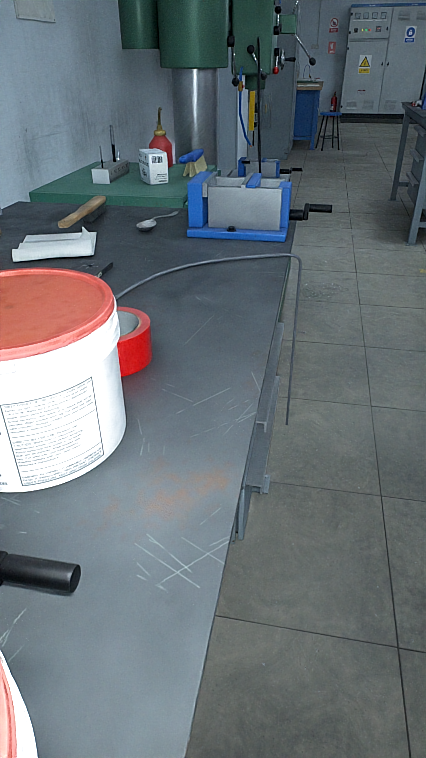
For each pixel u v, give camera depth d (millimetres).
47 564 340
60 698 311
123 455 500
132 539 413
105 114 1928
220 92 4638
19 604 365
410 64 10424
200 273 916
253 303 804
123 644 339
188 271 925
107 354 450
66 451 453
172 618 355
